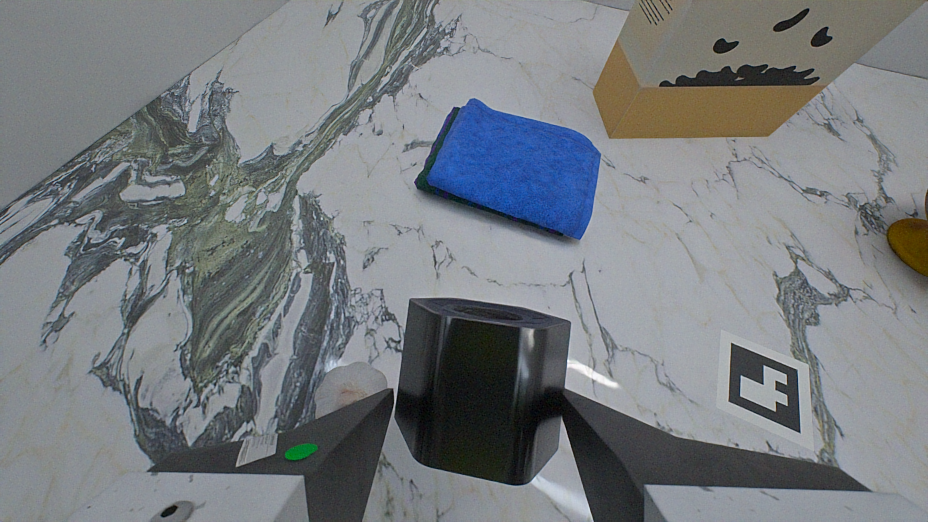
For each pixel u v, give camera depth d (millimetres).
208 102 396
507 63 440
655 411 240
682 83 313
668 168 354
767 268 297
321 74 424
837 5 257
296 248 302
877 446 231
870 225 321
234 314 271
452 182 300
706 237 312
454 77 425
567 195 294
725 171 352
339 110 392
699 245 308
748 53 289
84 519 55
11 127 304
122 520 54
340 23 482
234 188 334
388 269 292
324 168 348
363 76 423
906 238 302
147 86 386
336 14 494
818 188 343
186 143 363
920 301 284
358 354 257
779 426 236
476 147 321
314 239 306
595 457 78
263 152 358
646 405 242
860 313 278
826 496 50
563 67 437
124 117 377
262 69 428
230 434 230
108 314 270
